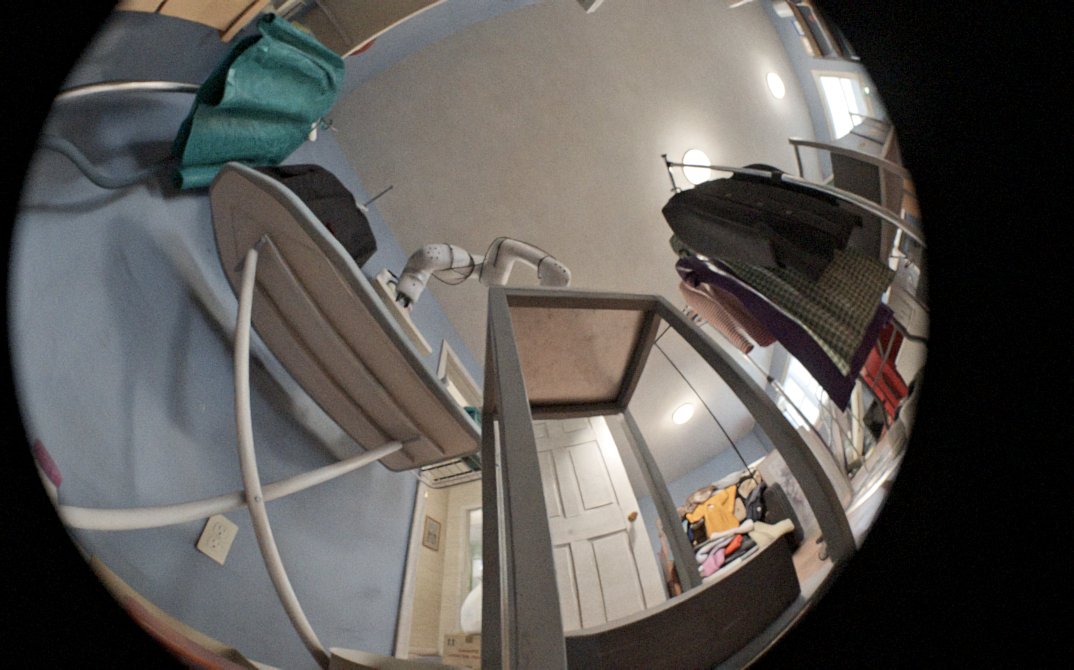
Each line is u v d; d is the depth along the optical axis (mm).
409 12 671
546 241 2091
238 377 354
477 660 702
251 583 274
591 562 1068
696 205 854
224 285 637
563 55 1476
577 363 587
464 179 1918
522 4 1263
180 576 137
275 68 465
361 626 392
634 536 1119
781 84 1003
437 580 2207
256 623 192
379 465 906
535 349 573
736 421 3137
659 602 660
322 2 603
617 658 60
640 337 558
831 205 308
